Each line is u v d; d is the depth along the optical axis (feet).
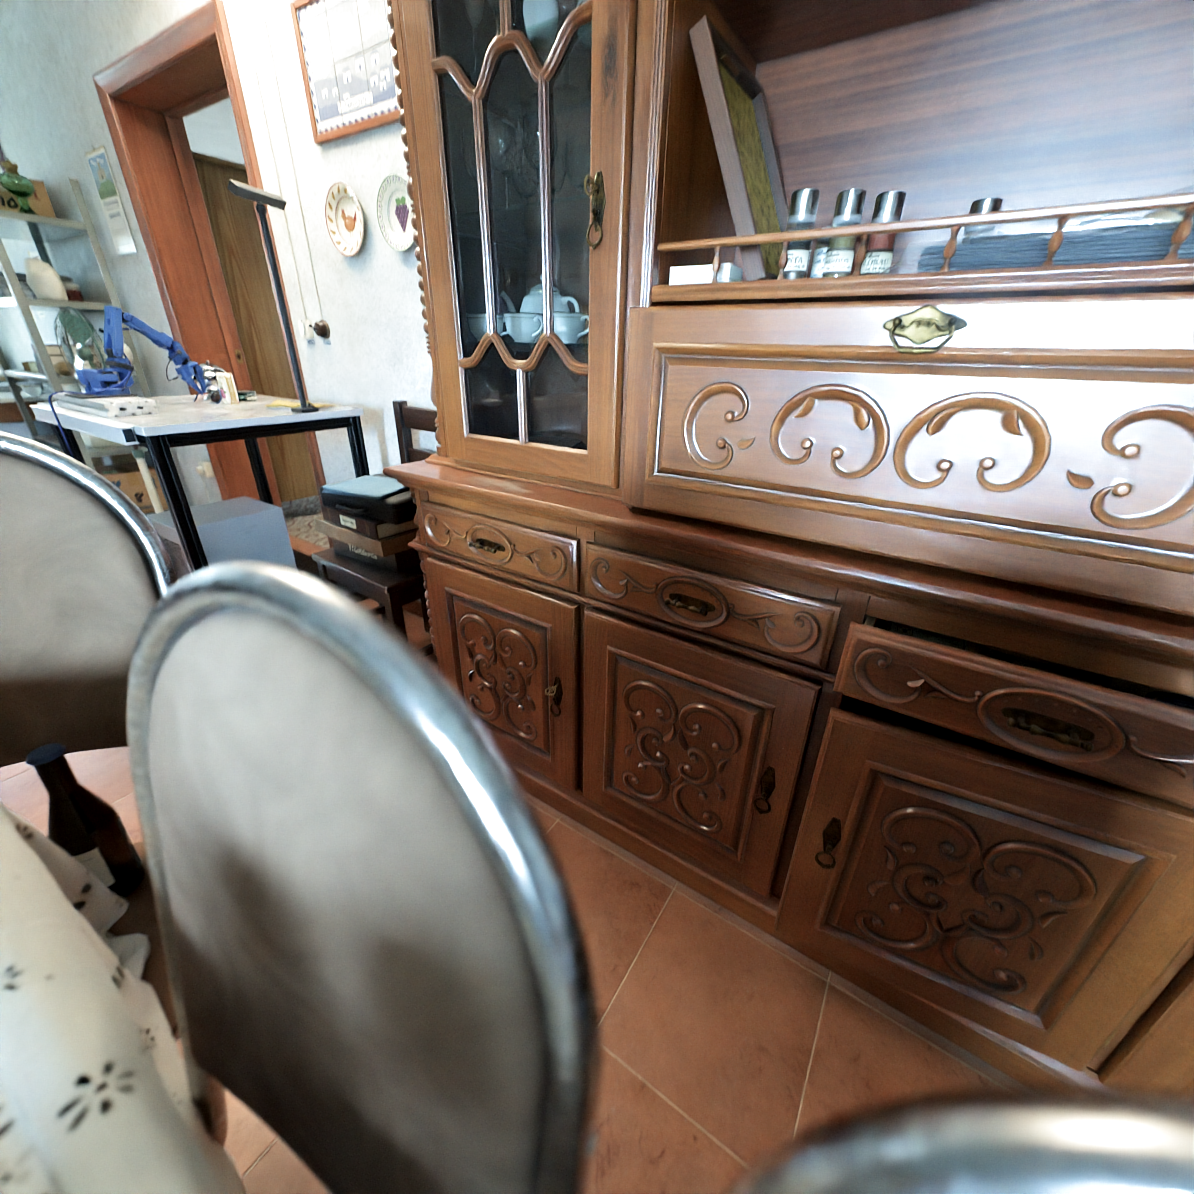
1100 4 2.430
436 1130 0.815
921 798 2.472
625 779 3.786
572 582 3.443
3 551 2.054
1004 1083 2.880
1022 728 2.027
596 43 2.503
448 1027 0.736
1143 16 2.378
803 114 3.145
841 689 2.479
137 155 7.655
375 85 4.812
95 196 8.577
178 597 0.892
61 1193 0.802
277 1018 1.016
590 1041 0.662
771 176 3.232
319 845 0.797
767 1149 2.620
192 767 0.977
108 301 9.714
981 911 2.554
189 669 0.911
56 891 1.304
